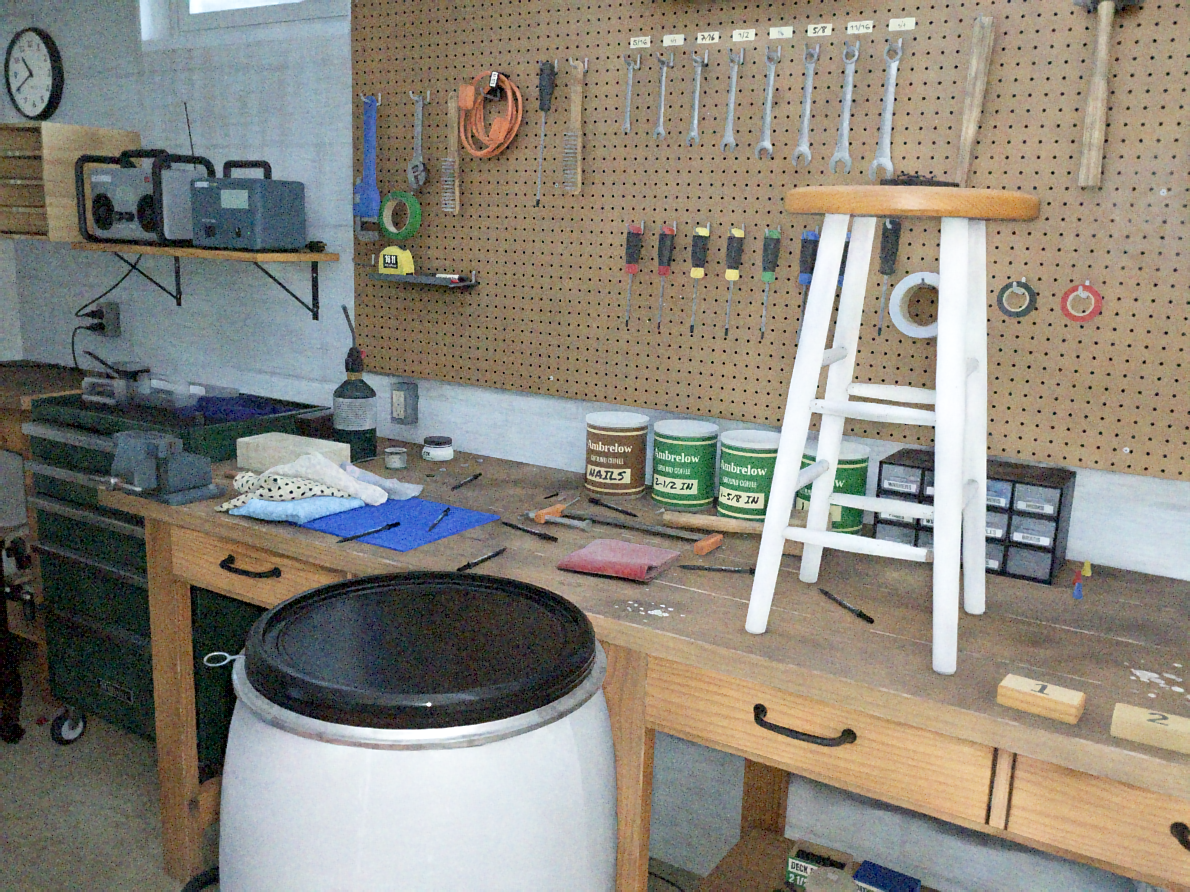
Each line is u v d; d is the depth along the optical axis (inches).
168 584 85.43
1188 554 69.96
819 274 54.48
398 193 97.22
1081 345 70.65
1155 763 45.33
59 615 106.94
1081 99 68.35
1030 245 71.35
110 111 121.89
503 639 50.66
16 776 107.53
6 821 99.59
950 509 52.33
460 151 95.34
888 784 54.78
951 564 52.60
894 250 74.33
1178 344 67.63
